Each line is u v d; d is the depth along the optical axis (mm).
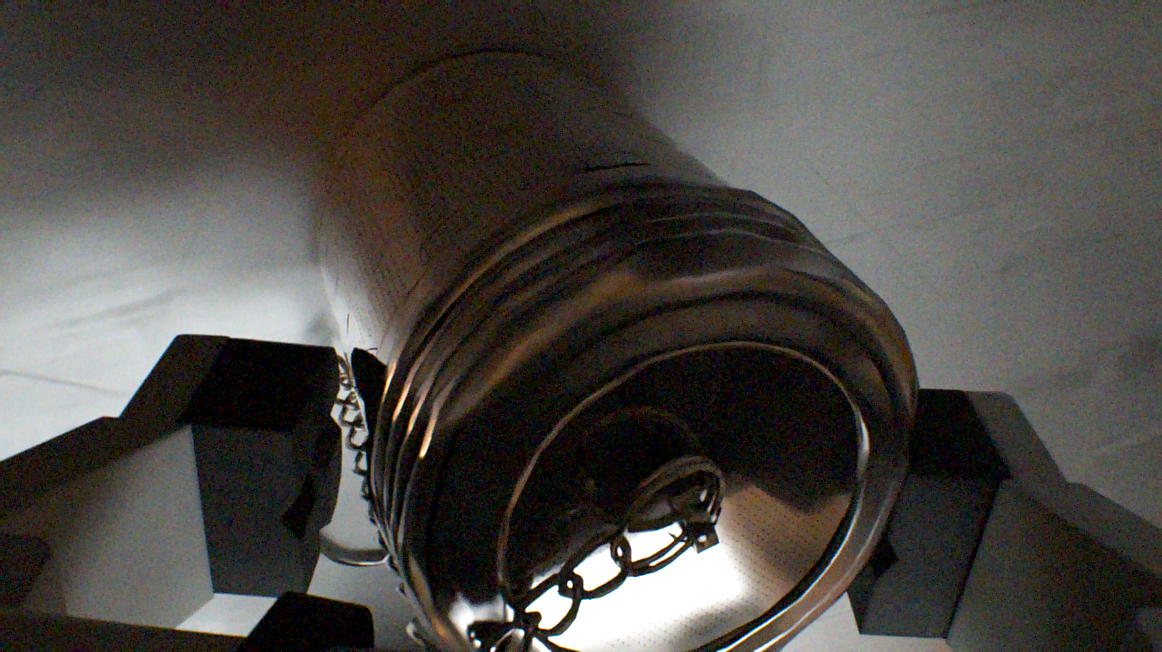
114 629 51
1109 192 160
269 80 111
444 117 100
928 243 152
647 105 128
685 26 125
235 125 112
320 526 99
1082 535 77
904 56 137
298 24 110
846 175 142
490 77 107
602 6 120
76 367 118
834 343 74
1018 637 84
